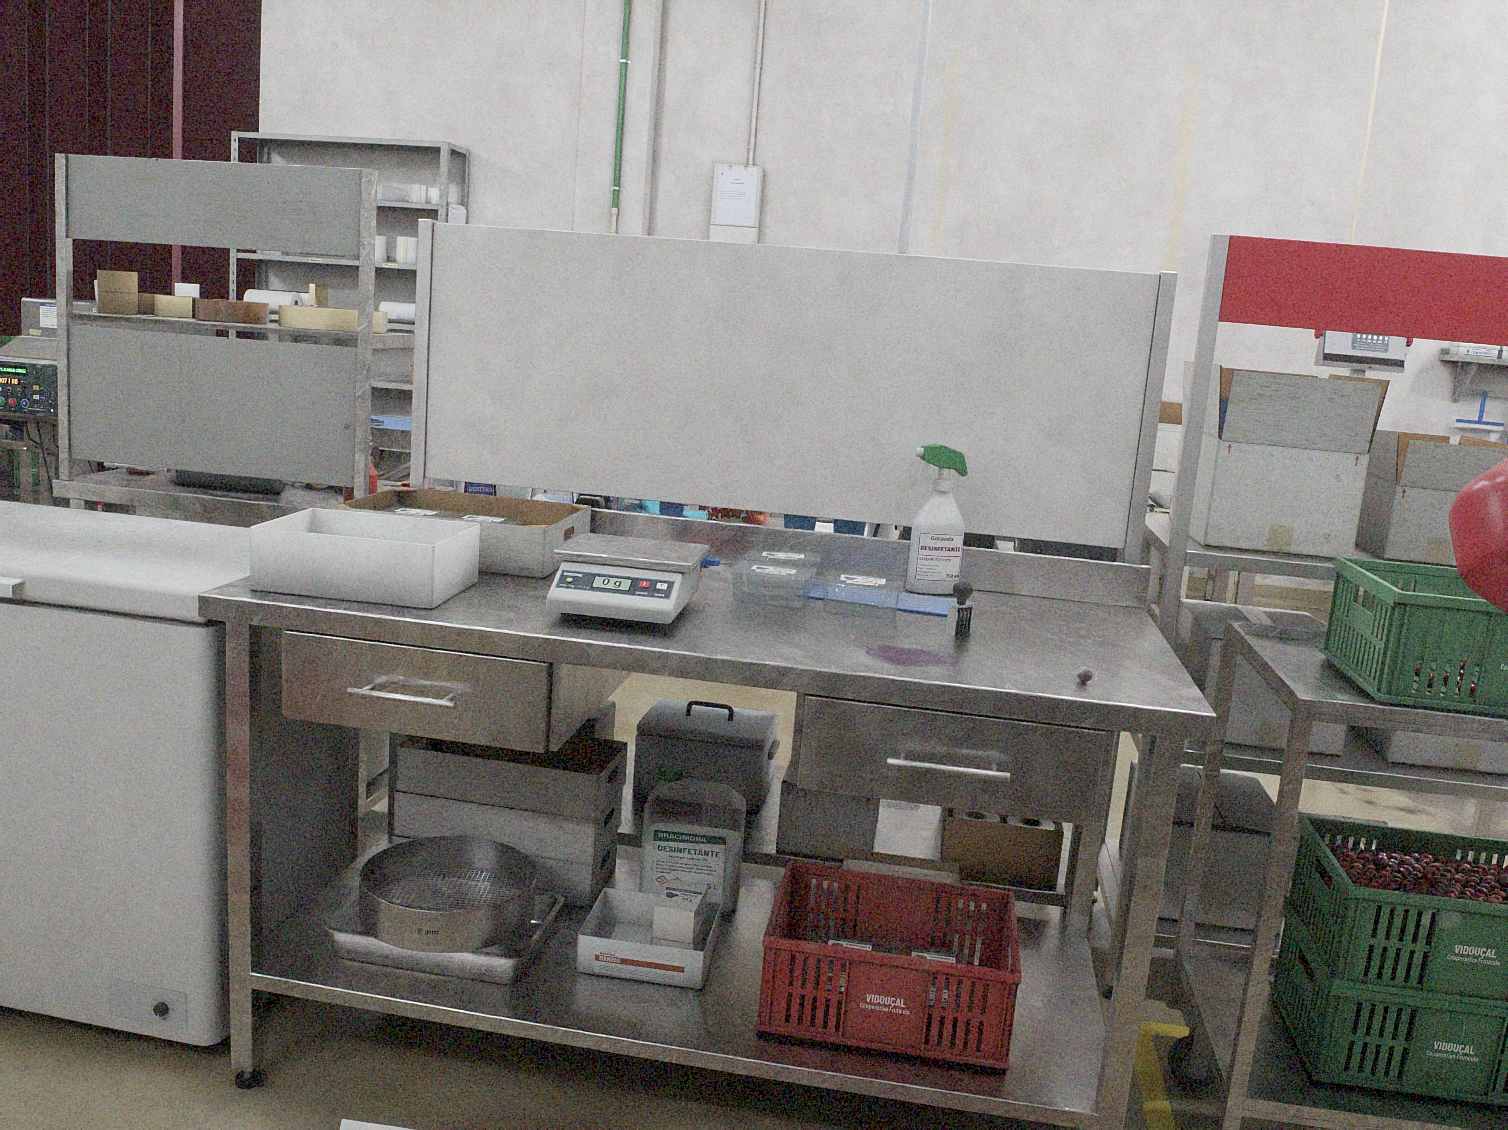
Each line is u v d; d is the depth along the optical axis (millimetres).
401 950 2090
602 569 1963
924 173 7024
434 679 1881
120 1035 2208
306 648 1908
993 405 2390
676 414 2493
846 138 7059
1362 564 2036
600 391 2510
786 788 2617
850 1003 1965
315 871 2439
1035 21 6789
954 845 2605
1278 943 2573
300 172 2620
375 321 2765
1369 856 2079
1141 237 6894
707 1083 2223
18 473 7581
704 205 7253
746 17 7033
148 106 7661
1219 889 2612
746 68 7081
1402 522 2489
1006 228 7003
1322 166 6678
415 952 2087
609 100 7081
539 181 7234
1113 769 3008
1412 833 2119
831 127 7062
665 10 7098
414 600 1924
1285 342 6865
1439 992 1873
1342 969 1894
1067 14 6756
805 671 1773
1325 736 2521
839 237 7160
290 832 2323
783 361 2440
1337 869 1931
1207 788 2249
